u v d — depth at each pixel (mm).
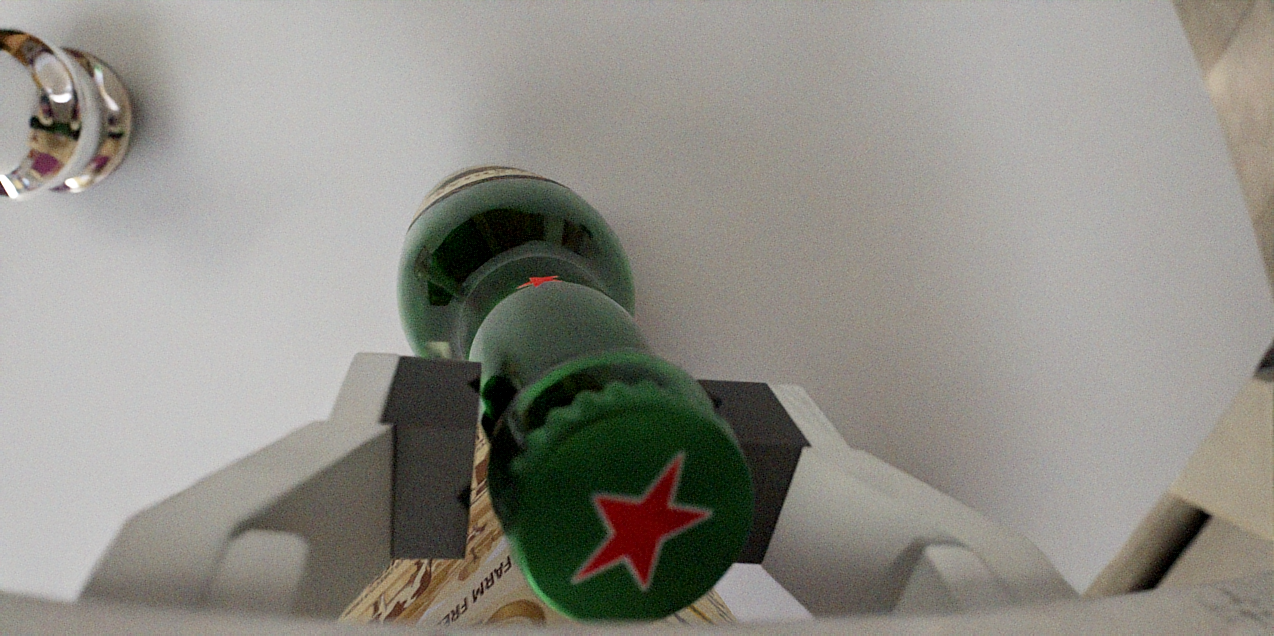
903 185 318
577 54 262
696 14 272
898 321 335
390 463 64
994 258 344
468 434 65
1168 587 1541
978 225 337
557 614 98
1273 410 1071
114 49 216
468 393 71
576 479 56
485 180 145
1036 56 325
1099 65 339
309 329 257
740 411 78
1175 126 366
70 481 242
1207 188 386
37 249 222
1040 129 335
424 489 67
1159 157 367
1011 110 327
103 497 247
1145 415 413
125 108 218
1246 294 423
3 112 156
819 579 73
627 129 275
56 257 224
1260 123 1413
